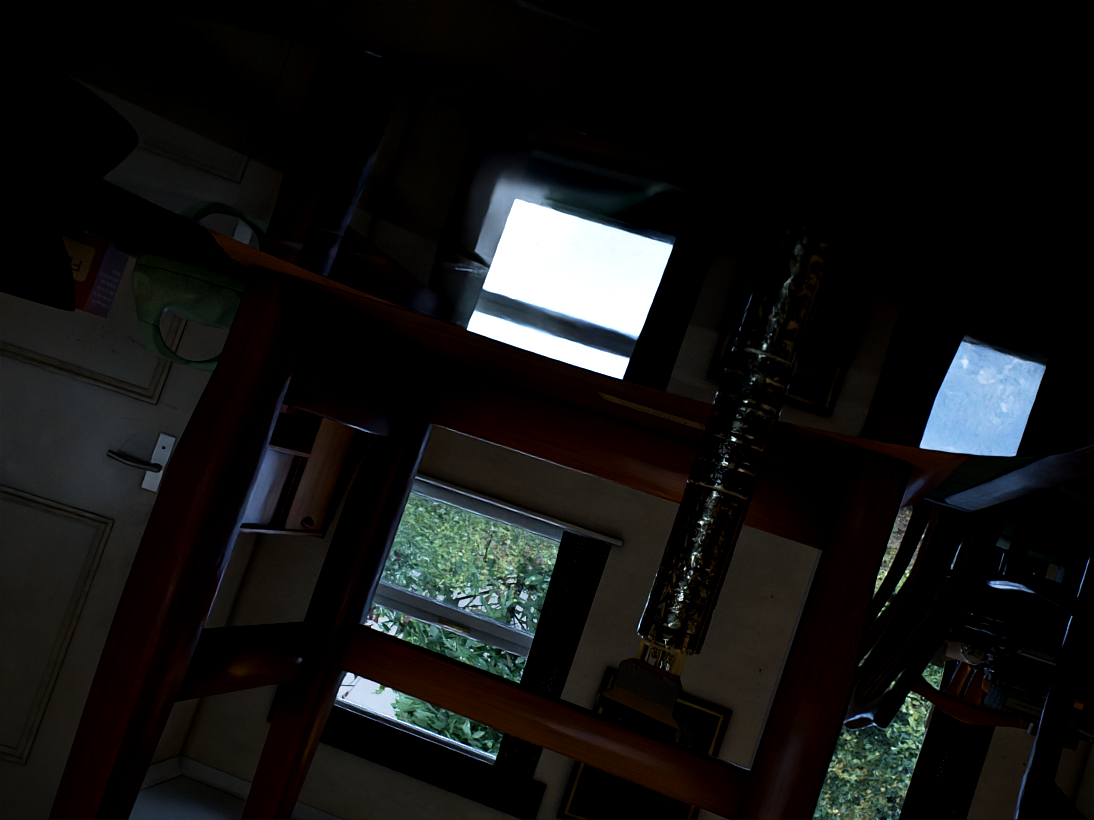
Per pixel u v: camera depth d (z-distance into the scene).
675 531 0.488
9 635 3.028
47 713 3.039
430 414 0.833
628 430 0.802
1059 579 3.475
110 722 0.582
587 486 5.393
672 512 5.321
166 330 3.094
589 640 5.312
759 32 0.179
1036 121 0.191
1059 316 0.211
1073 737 2.383
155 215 0.679
